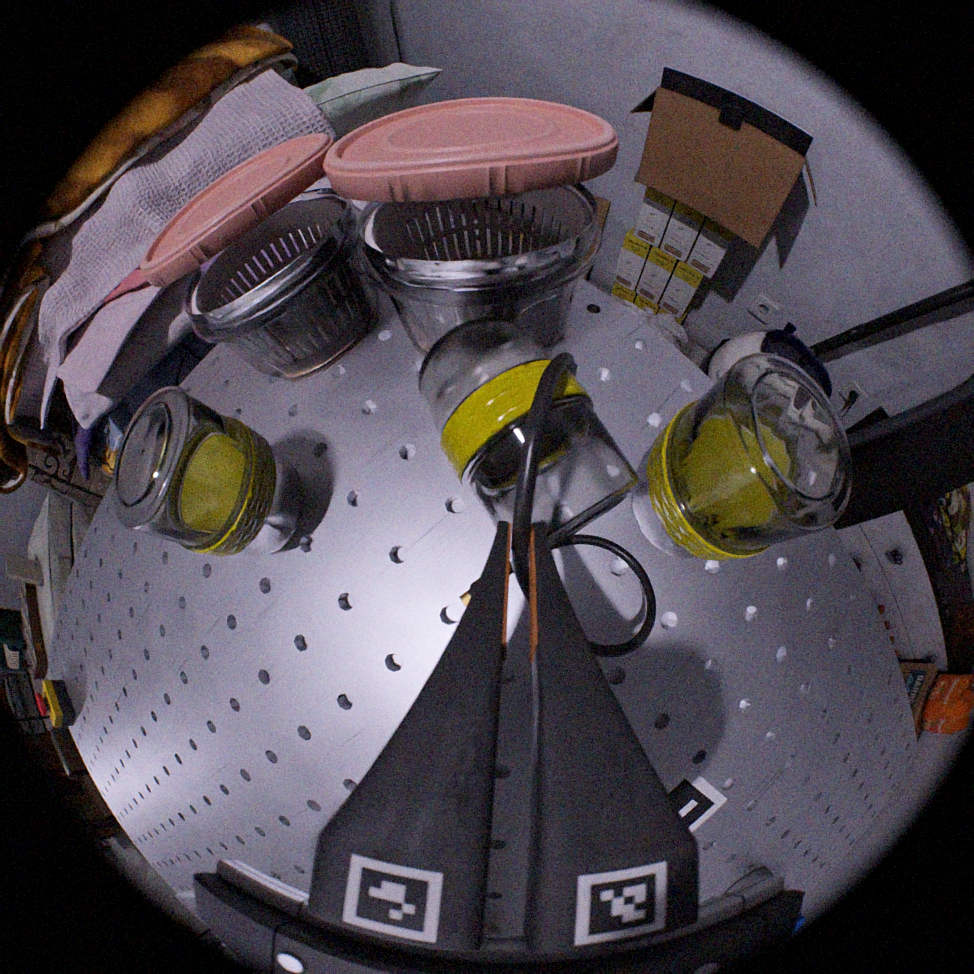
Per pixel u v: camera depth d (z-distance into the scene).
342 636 0.206
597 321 0.262
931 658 0.364
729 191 0.419
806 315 0.668
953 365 0.255
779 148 0.242
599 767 0.055
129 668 0.193
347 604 0.223
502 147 0.101
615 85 0.417
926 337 0.314
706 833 0.145
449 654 0.081
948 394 0.229
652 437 0.233
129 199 0.158
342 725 0.189
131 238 0.226
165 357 0.411
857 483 0.685
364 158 0.108
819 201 0.353
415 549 0.220
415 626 0.207
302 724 0.188
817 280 0.549
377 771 0.054
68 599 0.212
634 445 0.232
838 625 0.183
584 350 0.254
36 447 0.219
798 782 0.144
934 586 0.361
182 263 0.106
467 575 0.214
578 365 0.251
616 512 0.220
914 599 0.452
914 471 0.417
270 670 0.199
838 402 0.776
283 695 0.194
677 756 0.172
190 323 0.380
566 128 0.112
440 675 0.076
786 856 0.110
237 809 0.159
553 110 0.124
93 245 0.170
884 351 0.492
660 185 0.524
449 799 0.050
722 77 0.220
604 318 0.263
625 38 0.237
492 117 0.121
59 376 0.216
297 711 0.191
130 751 0.161
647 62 0.292
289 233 0.225
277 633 0.207
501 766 0.189
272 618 0.210
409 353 0.260
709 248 0.629
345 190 0.108
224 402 0.263
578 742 0.061
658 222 0.664
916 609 0.446
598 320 0.263
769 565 0.203
